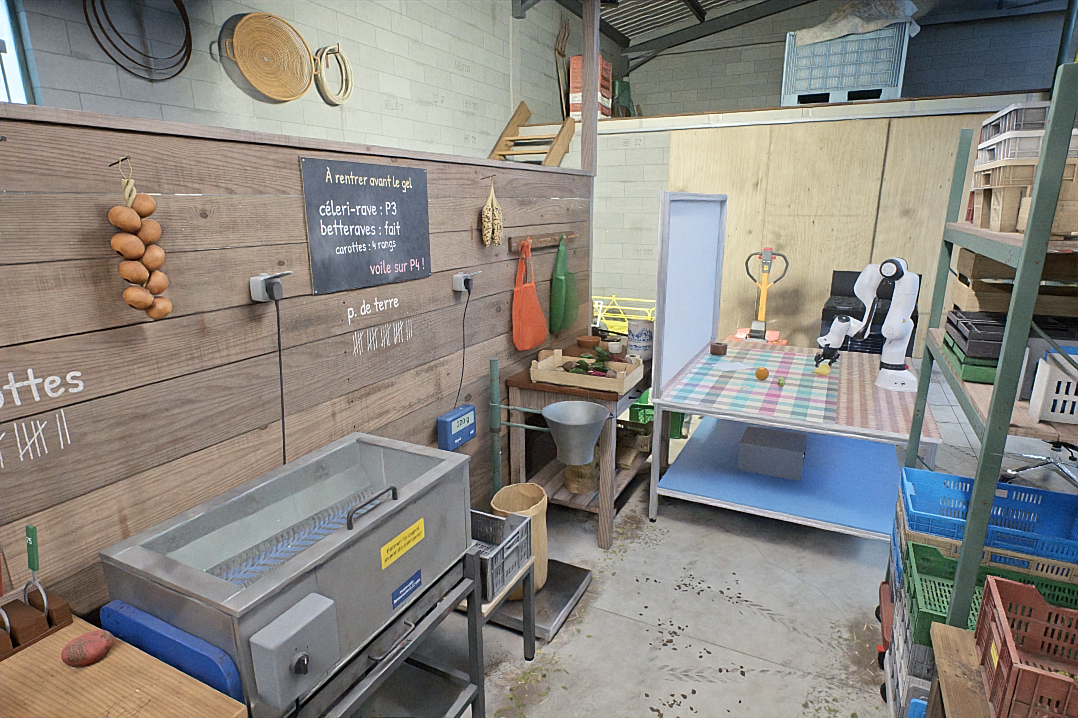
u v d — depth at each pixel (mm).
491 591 1971
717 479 3345
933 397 5456
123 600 1300
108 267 1367
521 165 2990
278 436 1850
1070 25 5493
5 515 1245
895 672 1974
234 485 1729
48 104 3521
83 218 1312
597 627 2520
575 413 2862
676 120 7297
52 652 1151
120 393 1422
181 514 1460
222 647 1160
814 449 3744
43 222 1247
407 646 1581
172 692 1056
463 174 2574
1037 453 4237
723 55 10959
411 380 2411
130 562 1265
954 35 9442
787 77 6754
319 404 1991
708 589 2764
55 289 1280
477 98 7446
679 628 2509
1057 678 1015
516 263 3086
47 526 1315
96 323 1358
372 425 2232
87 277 1331
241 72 4589
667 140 7426
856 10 6391
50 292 1272
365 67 5721
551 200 3366
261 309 1745
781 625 2527
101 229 1346
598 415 2803
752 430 3591
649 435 3720
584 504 3097
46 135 1234
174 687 1067
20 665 1119
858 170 6516
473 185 2652
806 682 2227
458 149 7210
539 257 3313
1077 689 1011
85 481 1375
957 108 6005
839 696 2163
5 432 1229
